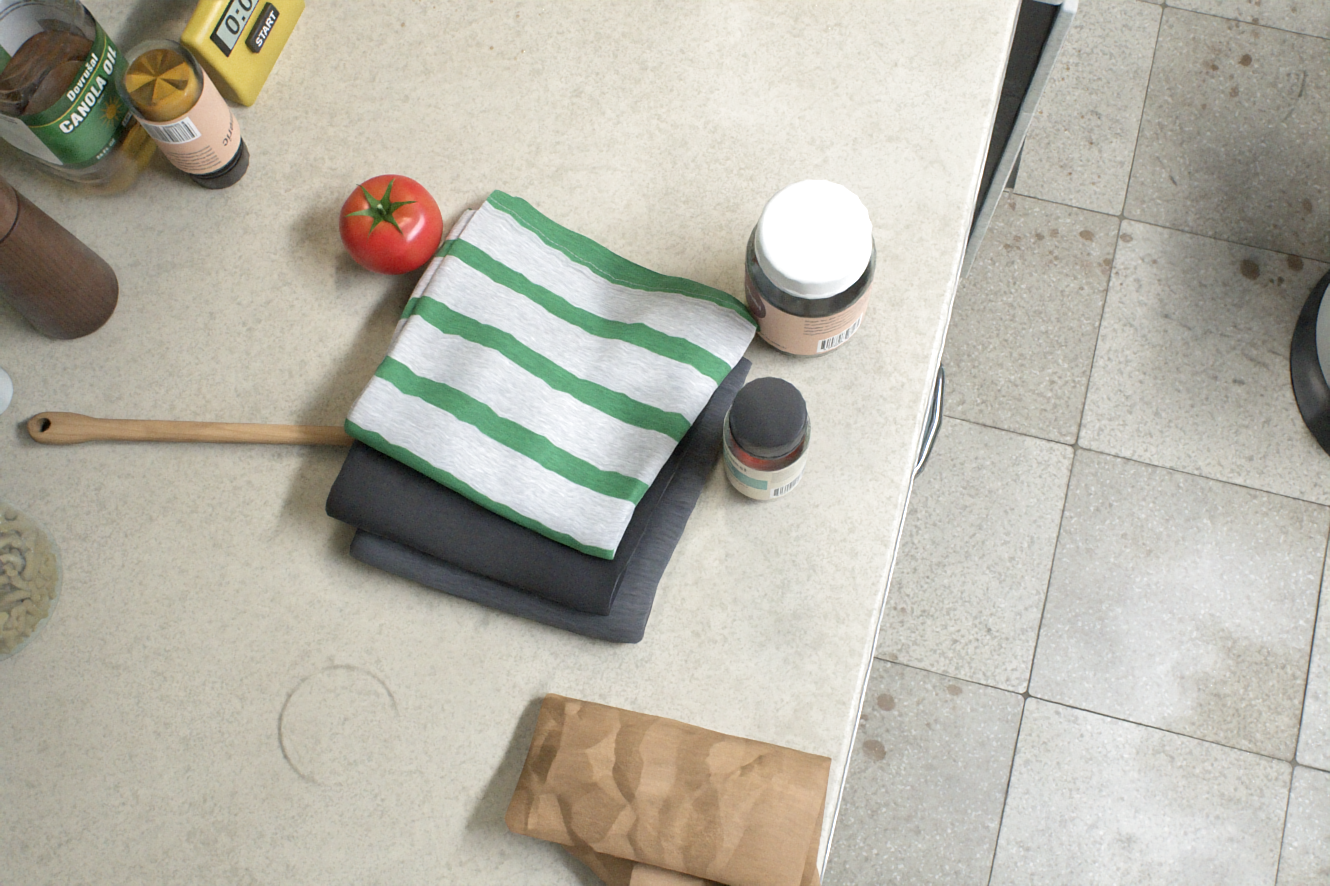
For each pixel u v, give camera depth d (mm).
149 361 868
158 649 825
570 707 793
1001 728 1692
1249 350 1798
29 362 871
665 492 818
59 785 807
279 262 882
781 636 815
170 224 890
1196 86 1890
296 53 917
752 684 809
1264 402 1781
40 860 797
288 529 840
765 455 745
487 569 797
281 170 897
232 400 861
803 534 830
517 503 793
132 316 876
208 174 875
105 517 845
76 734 814
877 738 1694
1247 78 1890
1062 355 1804
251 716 813
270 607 829
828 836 790
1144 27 1913
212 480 849
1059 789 1673
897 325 859
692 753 774
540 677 814
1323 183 1850
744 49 908
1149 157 1867
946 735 1692
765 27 912
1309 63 1893
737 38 910
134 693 819
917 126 891
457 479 792
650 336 829
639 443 805
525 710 810
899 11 911
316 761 806
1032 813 1667
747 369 844
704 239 877
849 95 898
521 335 826
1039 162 1870
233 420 857
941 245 871
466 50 914
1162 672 1703
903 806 1674
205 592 832
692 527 833
